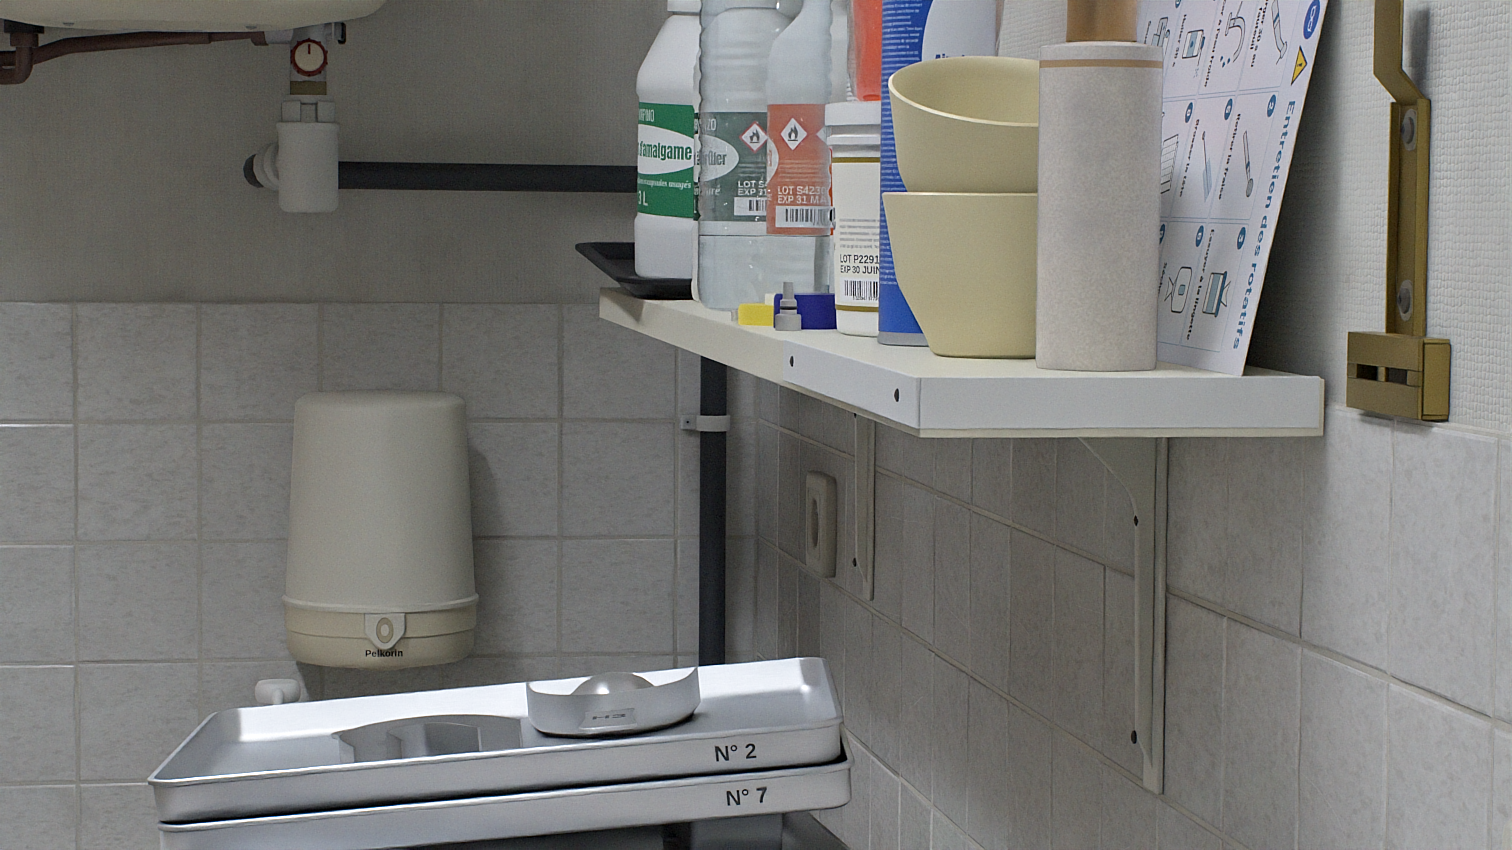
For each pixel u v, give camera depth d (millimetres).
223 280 2820
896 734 2273
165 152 2805
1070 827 1787
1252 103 1428
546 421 2868
